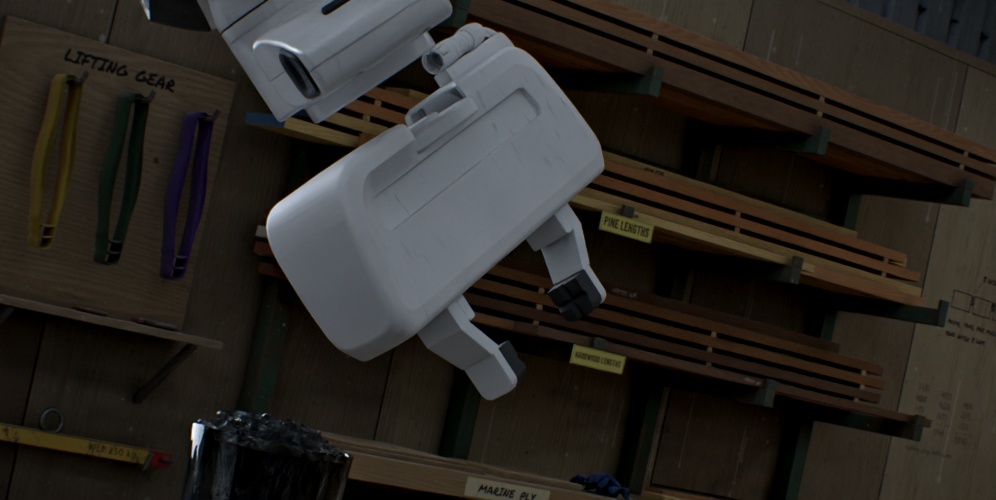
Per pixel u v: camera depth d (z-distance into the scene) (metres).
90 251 6.086
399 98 6.398
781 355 7.519
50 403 6.079
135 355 6.234
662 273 7.464
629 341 7.067
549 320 6.846
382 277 1.001
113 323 5.938
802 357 7.840
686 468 7.655
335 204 1.002
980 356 8.613
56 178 5.951
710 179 7.578
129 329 5.971
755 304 7.783
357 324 1.011
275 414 6.556
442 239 1.044
